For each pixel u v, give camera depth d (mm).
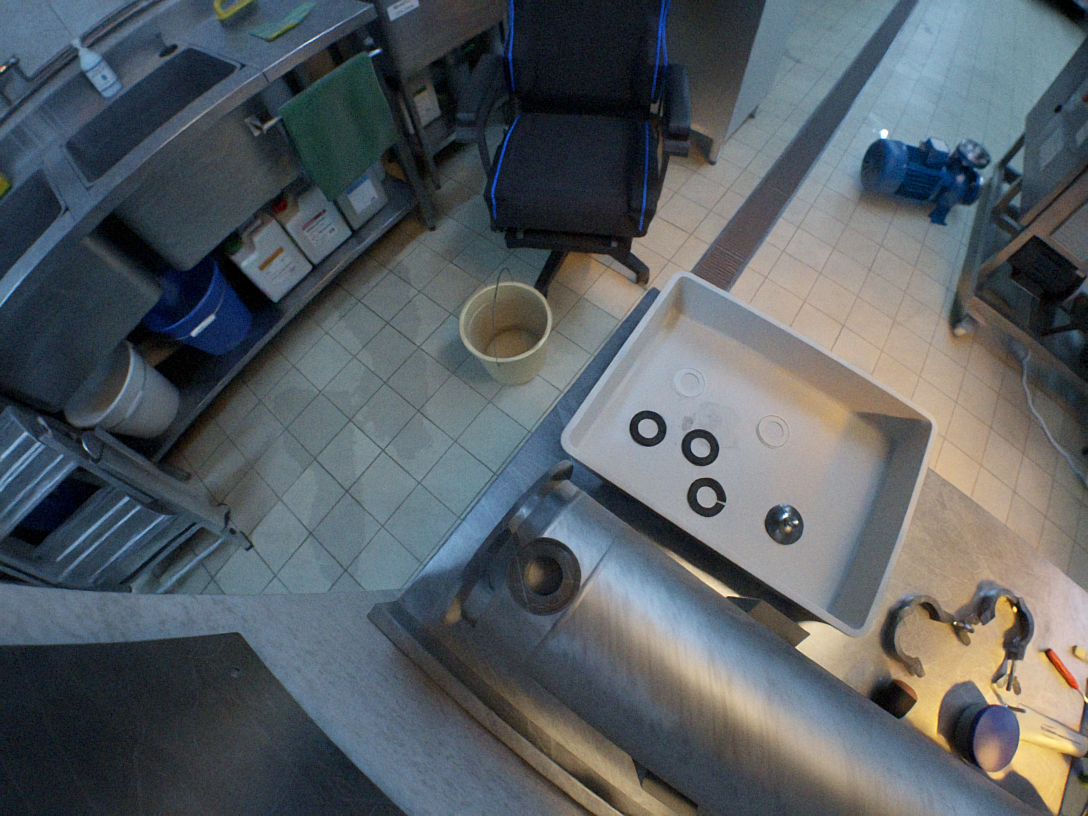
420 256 1765
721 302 574
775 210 1835
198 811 116
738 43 1401
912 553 500
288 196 1317
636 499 470
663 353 611
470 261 1747
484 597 319
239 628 260
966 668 440
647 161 1254
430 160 1765
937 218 1814
